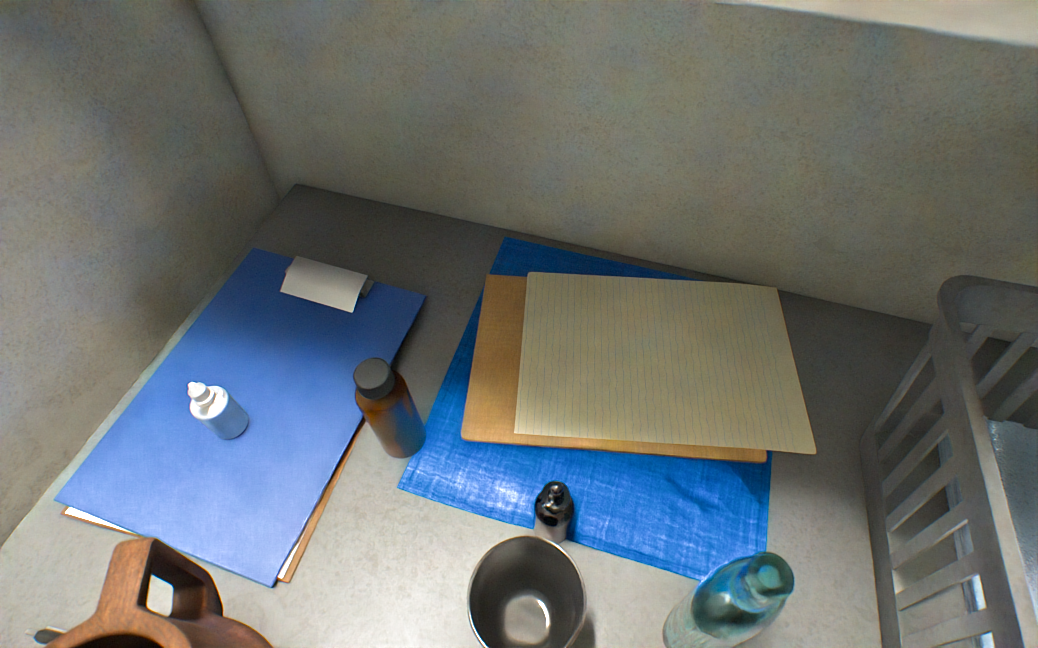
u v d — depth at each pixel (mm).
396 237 737
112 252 593
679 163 600
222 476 536
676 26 495
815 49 476
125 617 319
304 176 786
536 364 618
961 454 386
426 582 493
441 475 549
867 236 601
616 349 630
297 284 656
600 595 488
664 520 525
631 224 684
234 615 476
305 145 739
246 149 748
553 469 553
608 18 506
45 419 565
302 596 485
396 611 479
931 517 524
